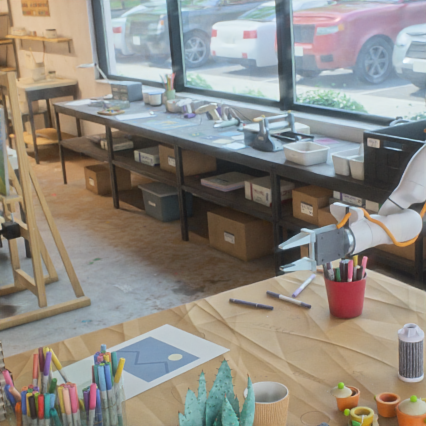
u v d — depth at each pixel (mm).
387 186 4140
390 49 14114
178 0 7178
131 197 7464
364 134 4202
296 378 2108
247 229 5552
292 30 5906
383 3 14286
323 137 5489
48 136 9499
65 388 1717
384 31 13942
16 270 5250
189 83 9974
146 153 6709
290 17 5875
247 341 2337
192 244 6050
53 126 10112
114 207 7163
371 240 1800
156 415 1977
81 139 7985
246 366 2190
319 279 2759
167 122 6448
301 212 4958
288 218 5015
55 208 7277
